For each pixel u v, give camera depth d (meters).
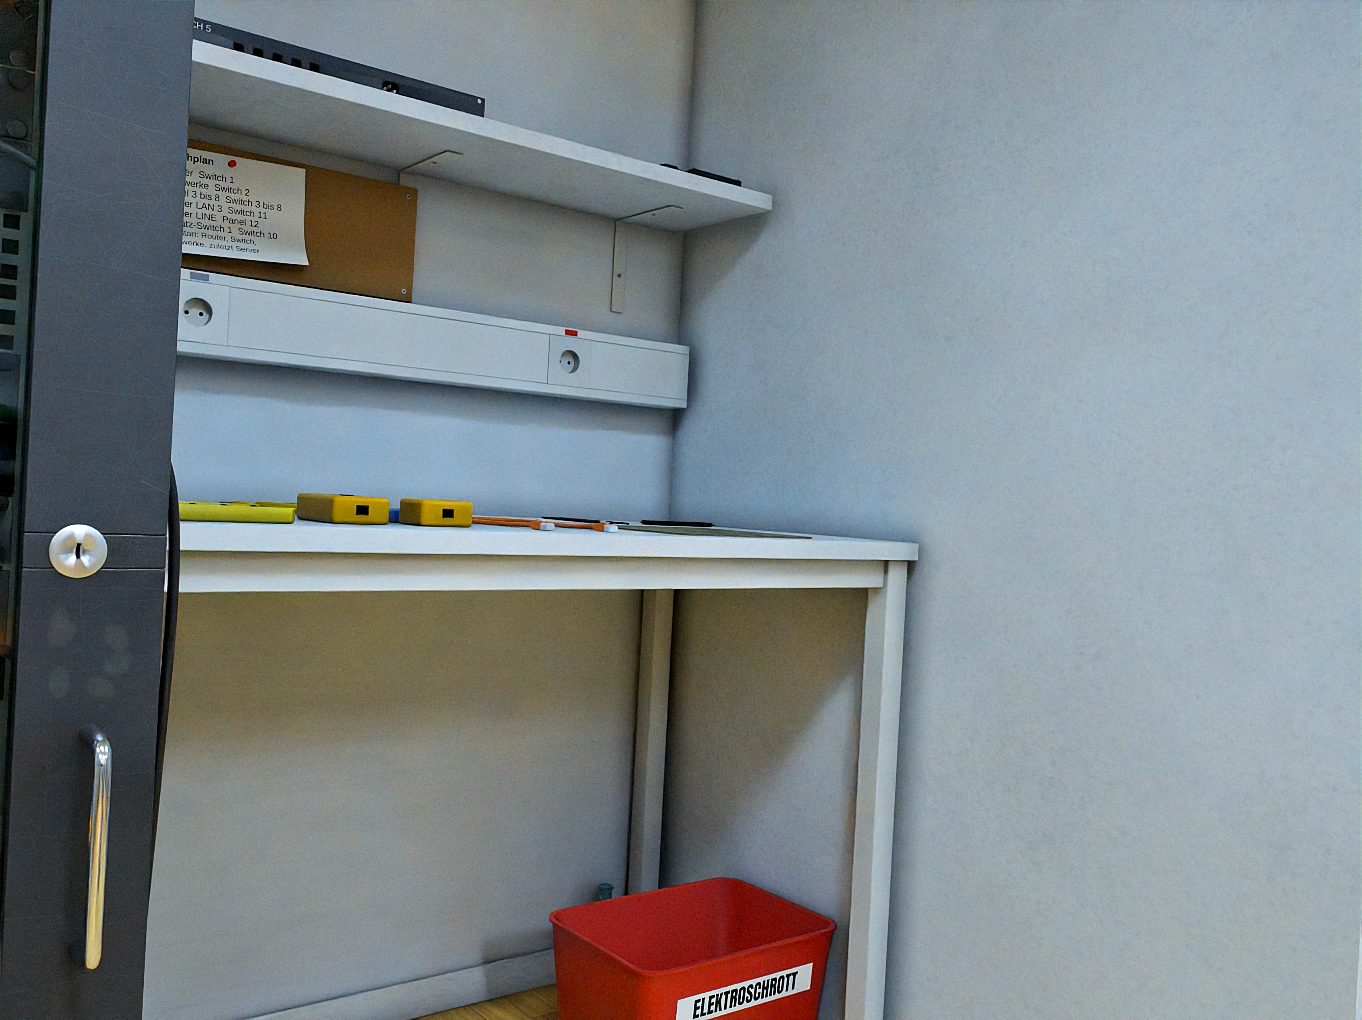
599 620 2.075
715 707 2.036
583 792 2.067
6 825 0.635
